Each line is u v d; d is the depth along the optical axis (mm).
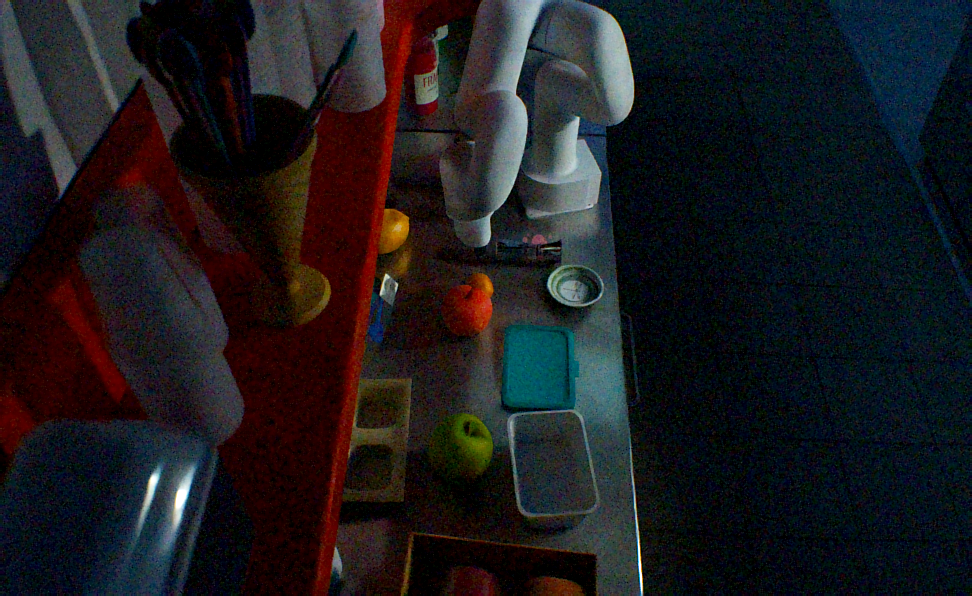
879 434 2195
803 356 2386
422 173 1541
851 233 2732
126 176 638
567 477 1091
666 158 3028
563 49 1083
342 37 992
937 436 2182
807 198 2857
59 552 389
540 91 1298
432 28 1094
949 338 2413
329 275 729
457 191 1123
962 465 2115
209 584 470
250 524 554
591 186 1432
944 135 2735
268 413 629
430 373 1217
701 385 2323
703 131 3135
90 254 585
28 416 513
